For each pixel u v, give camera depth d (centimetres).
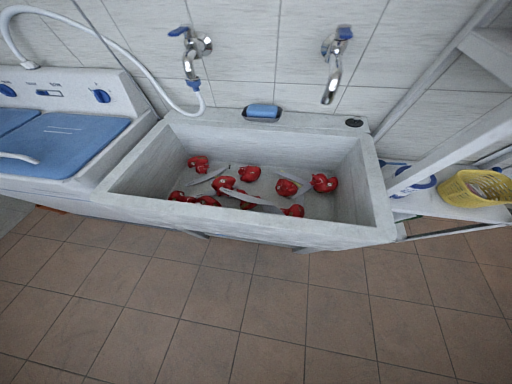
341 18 35.7
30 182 44.8
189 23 36.8
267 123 54.4
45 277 98.0
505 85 42.2
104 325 84.5
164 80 55.2
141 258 102.8
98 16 41.9
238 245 105.8
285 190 58.5
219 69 49.3
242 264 99.3
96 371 75.1
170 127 57.7
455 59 39.1
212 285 93.4
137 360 76.8
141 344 80.0
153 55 48.5
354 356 75.8
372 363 74.3
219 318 84.9
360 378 71.8
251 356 76.6
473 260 97.3
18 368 76.3
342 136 49.7
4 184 56.1
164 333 82.1
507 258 97.4
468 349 76.1
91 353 78.6
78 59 53.2
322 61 43.4
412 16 33.9
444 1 31.5
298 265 98.2
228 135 57.0
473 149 29.5
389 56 40.4
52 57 53.8
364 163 43.3
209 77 52.0
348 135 49.8
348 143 52.0
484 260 97.1
